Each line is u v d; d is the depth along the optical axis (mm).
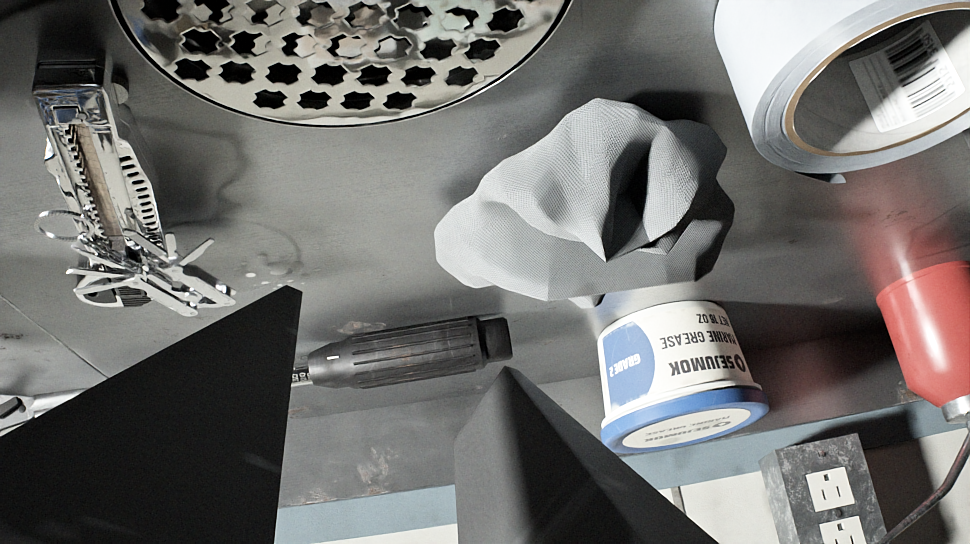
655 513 59
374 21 258
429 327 496
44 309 407
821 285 557
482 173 357
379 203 366
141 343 467
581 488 60
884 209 456
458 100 288
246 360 50
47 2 227
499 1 241
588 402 657
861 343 677
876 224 474
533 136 336
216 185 332
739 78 269
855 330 675
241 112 274
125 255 341
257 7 244
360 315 478
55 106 246
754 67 255
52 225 337
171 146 302
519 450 69
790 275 529
